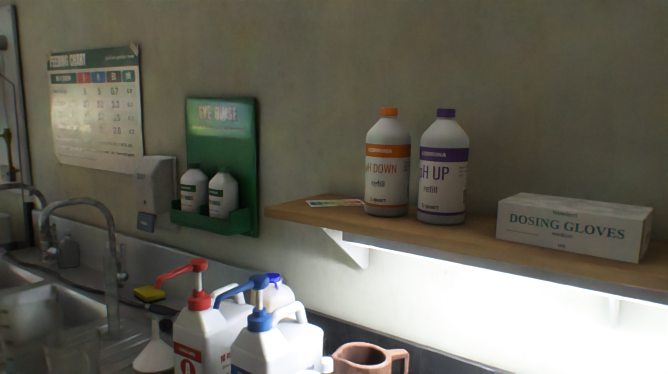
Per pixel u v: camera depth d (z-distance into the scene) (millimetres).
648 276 681
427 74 1078
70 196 2061
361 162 1208
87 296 1690
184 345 1015
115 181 1849
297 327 1013
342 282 1292
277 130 1351
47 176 2154
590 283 737
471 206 1061
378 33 1133
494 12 979
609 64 878
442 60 1054
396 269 1192
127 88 1712
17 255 2128
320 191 1293
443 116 933
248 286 893
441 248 856
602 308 939
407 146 995
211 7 1432
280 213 1064
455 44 1033
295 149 1323
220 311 1086
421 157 953
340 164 1245
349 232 965
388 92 1139
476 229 917
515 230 832
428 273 1143
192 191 1461
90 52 1814
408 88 1109
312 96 1266
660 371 897
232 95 1432
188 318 1012
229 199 1401
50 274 1900
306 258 1353
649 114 854
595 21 881
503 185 1016
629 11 850
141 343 1378
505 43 975
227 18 1402
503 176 1013
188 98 1523
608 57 877
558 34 919
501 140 1005
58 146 2047
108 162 1845
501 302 1052
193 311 1009
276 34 1307
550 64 933
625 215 743
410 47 1092
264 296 1149
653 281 679
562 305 981
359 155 1208
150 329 1464
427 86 1082
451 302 1119
